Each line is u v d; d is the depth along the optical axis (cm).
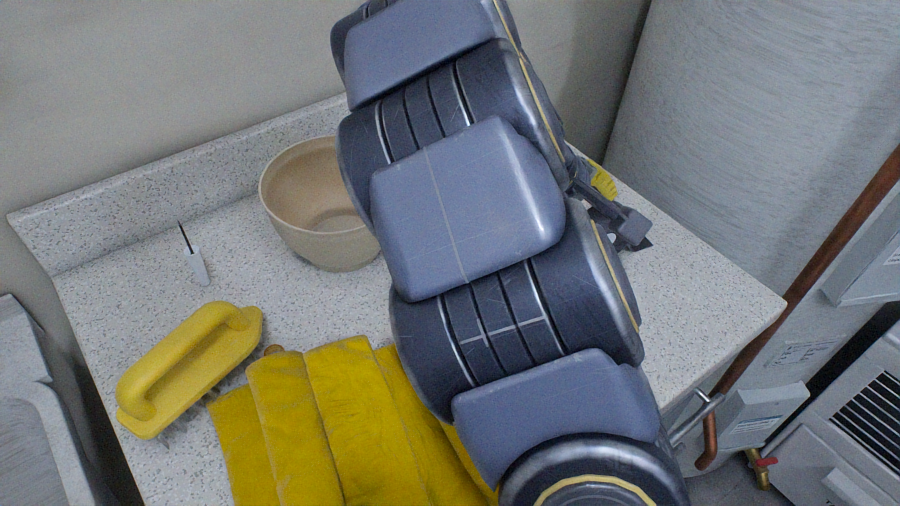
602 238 16.7
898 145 65.0
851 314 94.6
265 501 52.7
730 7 71.0
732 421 114.0
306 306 67.4
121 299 67.3
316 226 75.0
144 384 51.7
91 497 57.1
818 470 127.7
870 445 118.7
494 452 17.1
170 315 66.0
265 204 63.7
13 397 63.5
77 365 81.9
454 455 56.0
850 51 64.2
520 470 17.0
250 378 56.8
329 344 59.3
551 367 15.9
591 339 15.6
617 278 16.1
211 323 55.8
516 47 21.5
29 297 71.1
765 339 90.9
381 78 18.7
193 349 59.1
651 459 16.3
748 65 72.0
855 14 61.9
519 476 17.0
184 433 57.2
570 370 15.8
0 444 66.7
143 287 68.5
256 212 77.0
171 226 74.4
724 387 102.4
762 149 76.2
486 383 16.6
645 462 16.2
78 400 86.0
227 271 70.4
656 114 88.2
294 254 72.5
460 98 16.9
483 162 16.3
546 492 16.8
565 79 109.3
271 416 53.8
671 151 87.3
